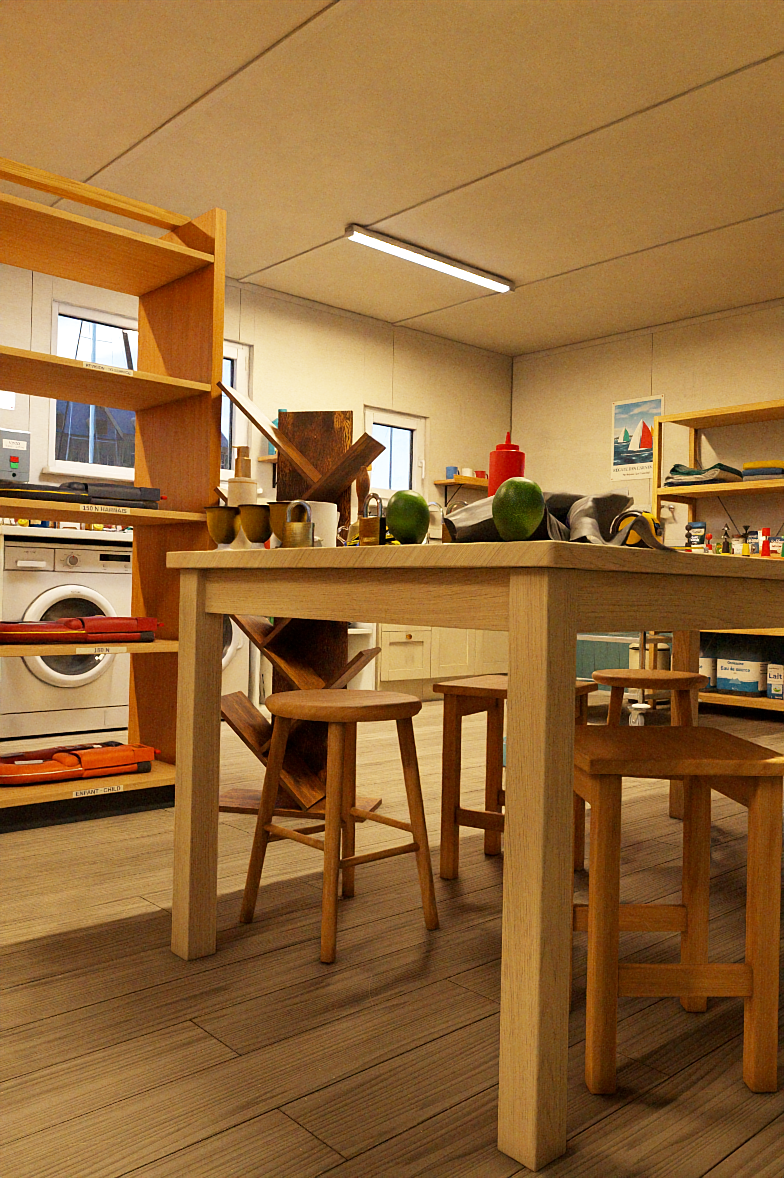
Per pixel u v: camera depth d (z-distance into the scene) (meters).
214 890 1.721
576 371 6.595
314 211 4.395
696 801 1.526
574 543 1.099
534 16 2.871
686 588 1.342
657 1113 1.226
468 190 4.099
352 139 3.682
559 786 1.116
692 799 1.526
